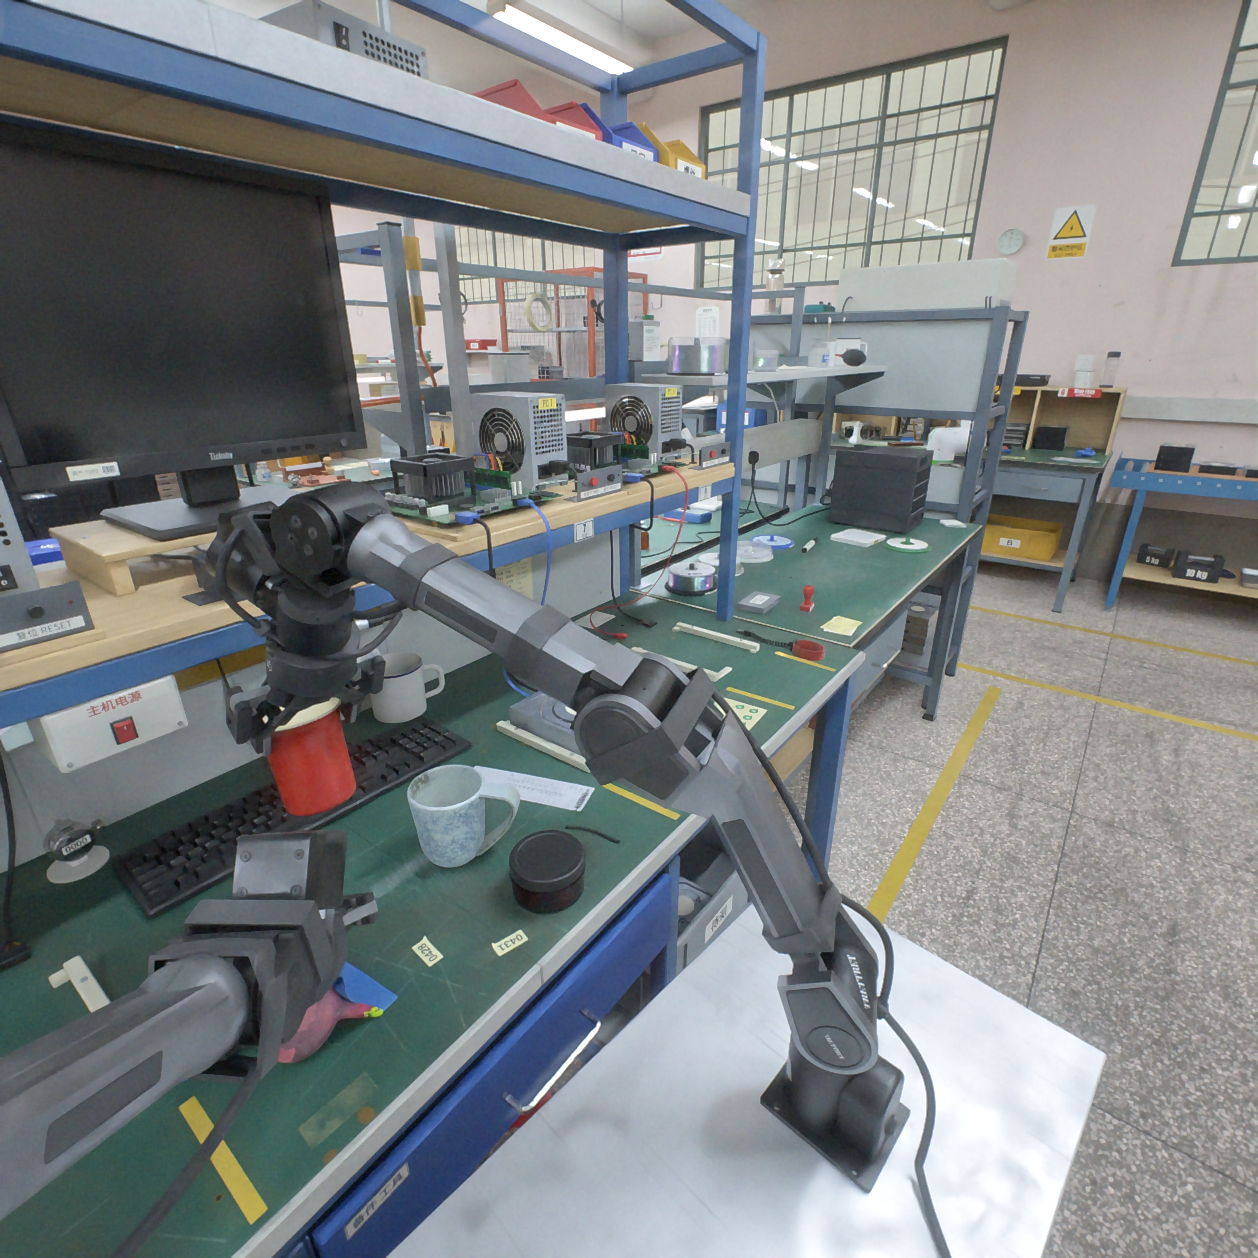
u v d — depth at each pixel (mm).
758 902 490
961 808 2127
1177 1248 1089
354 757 994
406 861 817
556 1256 477
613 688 463
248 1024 356
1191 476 3362
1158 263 3582
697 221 1100
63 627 557
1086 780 2263
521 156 799
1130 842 1980
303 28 684
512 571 1365
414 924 728
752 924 751
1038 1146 542
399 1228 601
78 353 645
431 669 1147
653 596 1691
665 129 4963
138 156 645
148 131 729
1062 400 3962
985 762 2361
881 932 520
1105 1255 1081
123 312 665
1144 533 3973
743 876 489
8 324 602
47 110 664
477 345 6498
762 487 2839
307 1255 534
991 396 2233
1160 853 1937
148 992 325
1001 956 1611
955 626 2893
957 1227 493
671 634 1460
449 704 1176
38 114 676
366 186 967
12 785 790
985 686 2888
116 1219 482
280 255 766
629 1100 576
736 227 1194
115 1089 259
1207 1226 1117
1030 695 2814
